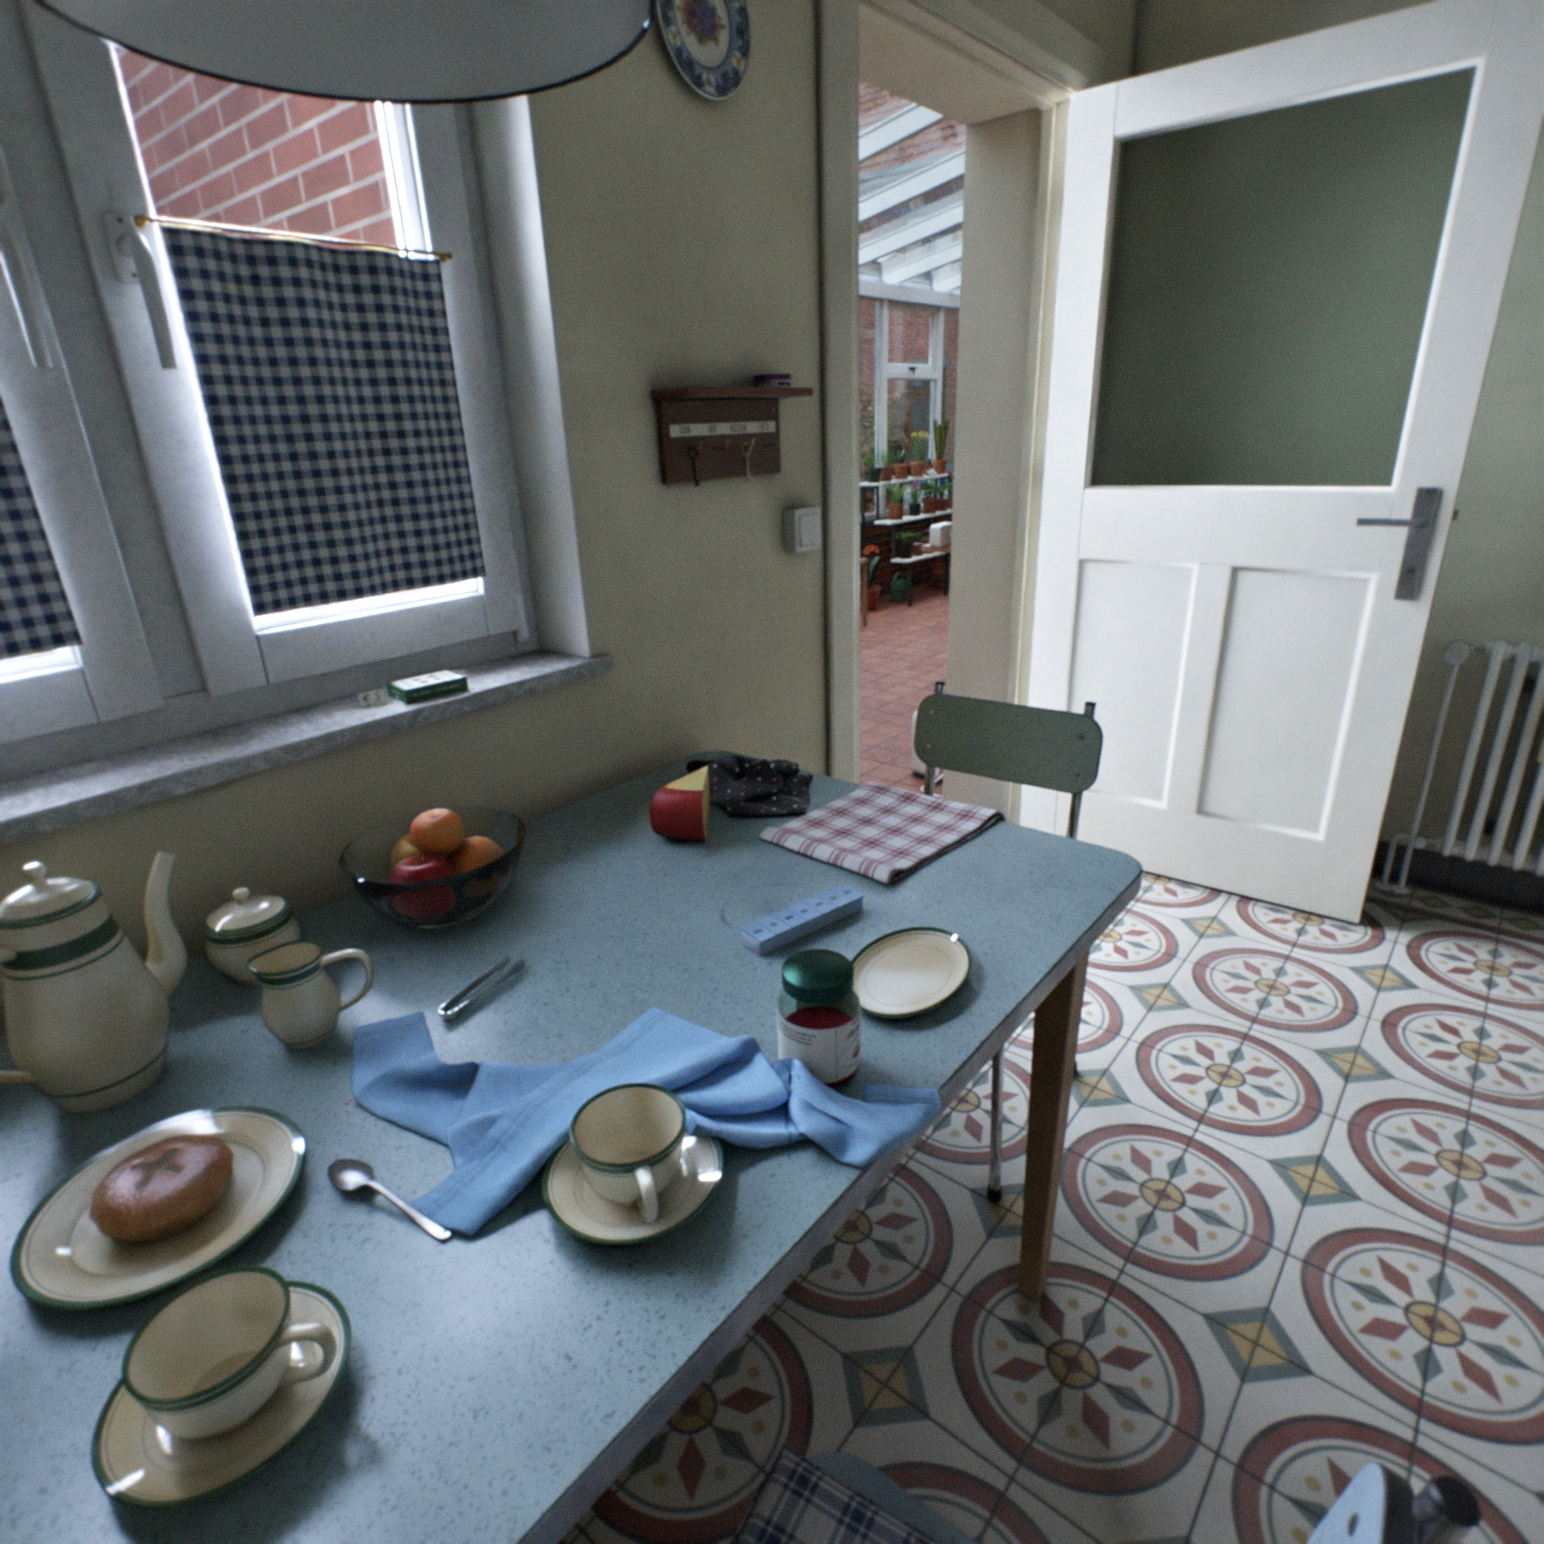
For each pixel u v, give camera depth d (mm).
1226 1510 1147
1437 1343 1339
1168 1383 1300
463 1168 725
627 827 1349
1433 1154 1675
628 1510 1175
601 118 1267
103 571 1026
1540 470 2190
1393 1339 1347
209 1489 495
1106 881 1134
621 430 1405
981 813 1314
